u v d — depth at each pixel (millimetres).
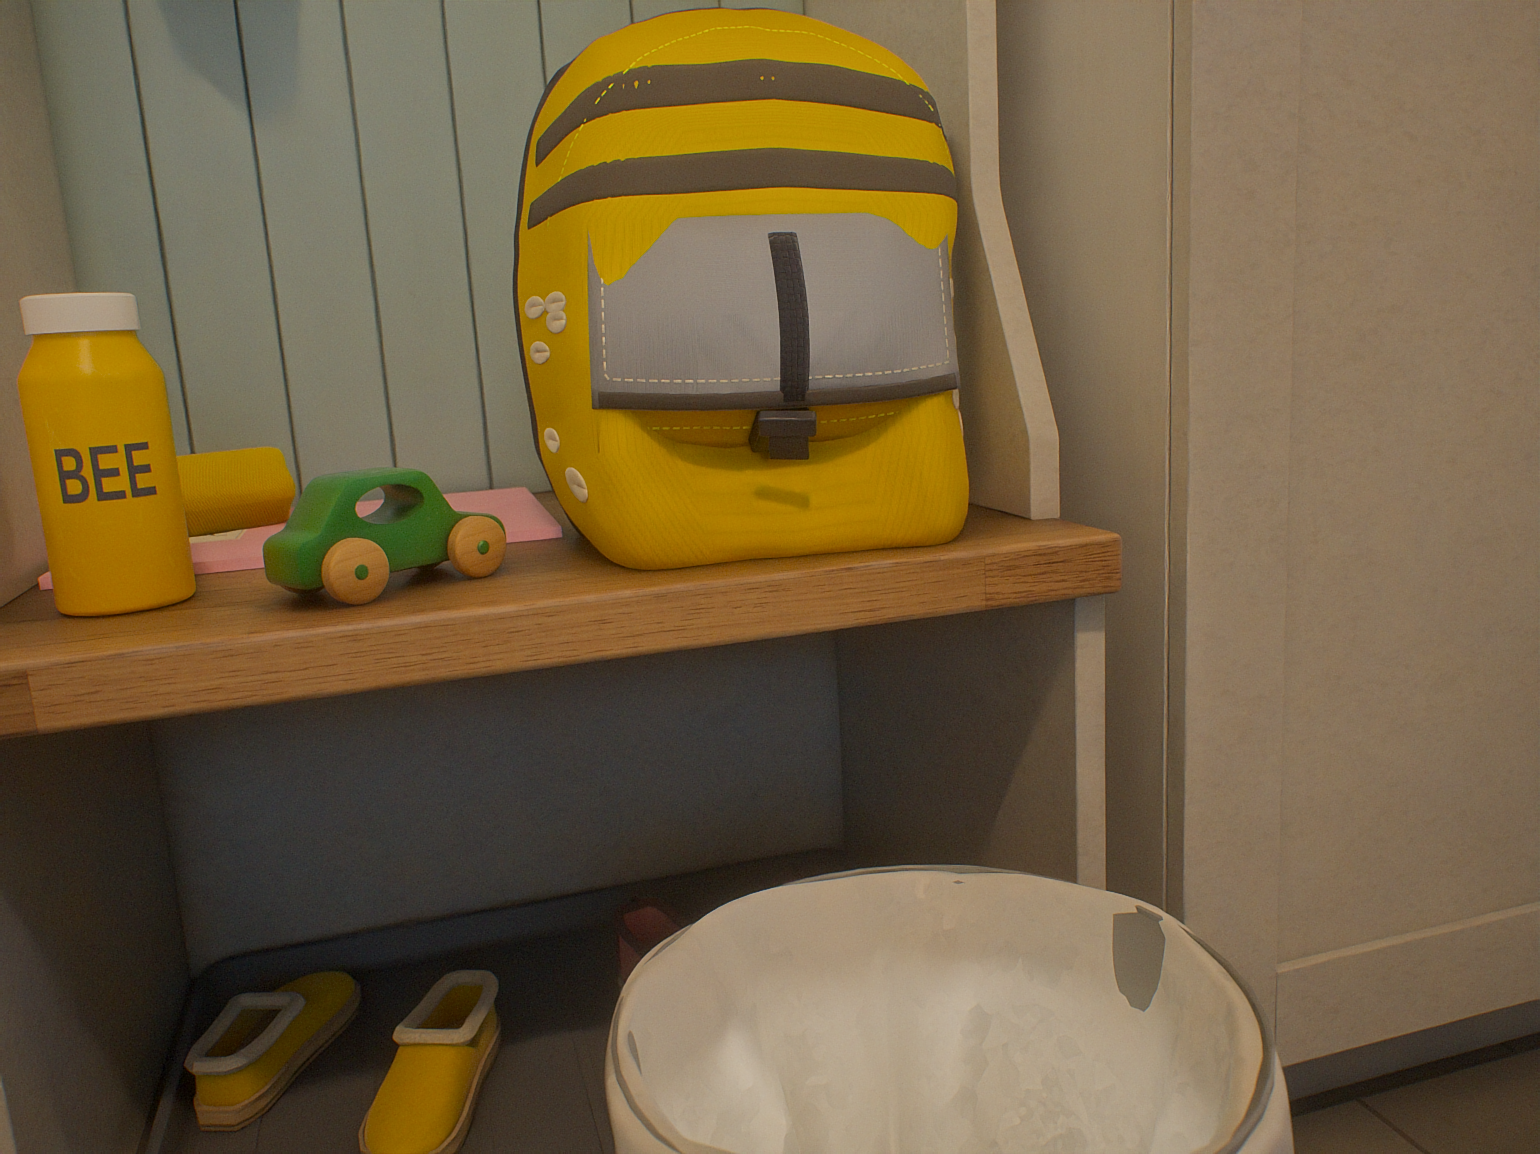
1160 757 754
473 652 587
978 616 828
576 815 1077
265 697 562
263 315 932
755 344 627
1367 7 689
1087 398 788
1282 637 737
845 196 648
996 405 769
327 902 1026
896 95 648
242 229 918
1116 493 768
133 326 615
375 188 940
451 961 997
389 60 928
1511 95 729
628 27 699
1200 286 679
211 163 904
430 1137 738
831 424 675
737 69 631
